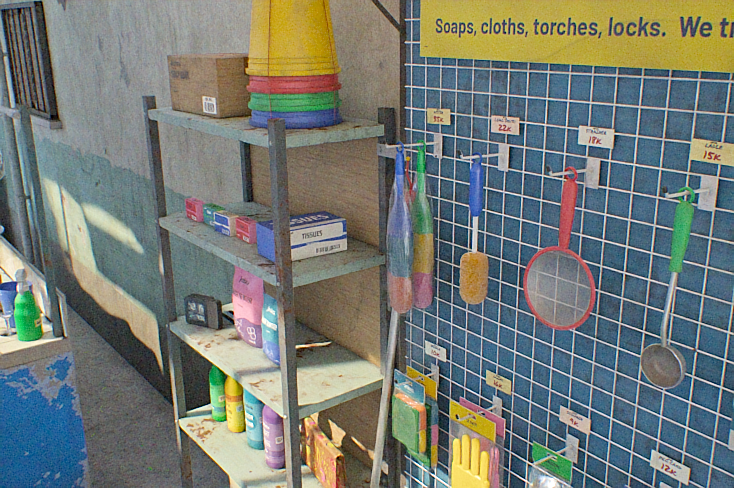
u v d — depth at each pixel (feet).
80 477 8.766
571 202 4.316
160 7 9.448
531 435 5.310
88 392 12.506
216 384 8.100
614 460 4.749
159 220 7.631
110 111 11.744
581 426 4.882
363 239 6.688
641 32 4.005
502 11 4.746
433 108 5.488
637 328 4.421
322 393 6.398
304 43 5.714
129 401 12.184
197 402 11.076
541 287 4.668
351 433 7.505
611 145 4.296
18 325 8.136
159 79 9.918
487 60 4.973
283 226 5.625
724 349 4.004
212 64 6.451
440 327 5.904
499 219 5.160
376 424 7.097
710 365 4.087
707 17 3.706
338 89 6.020
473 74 5.087
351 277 6.964
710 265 3.976
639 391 4.495
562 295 4.619
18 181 17.134
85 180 13.558
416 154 5.741
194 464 10.414
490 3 4.813
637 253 4.323
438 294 5.847
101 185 12.844
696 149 3.889
